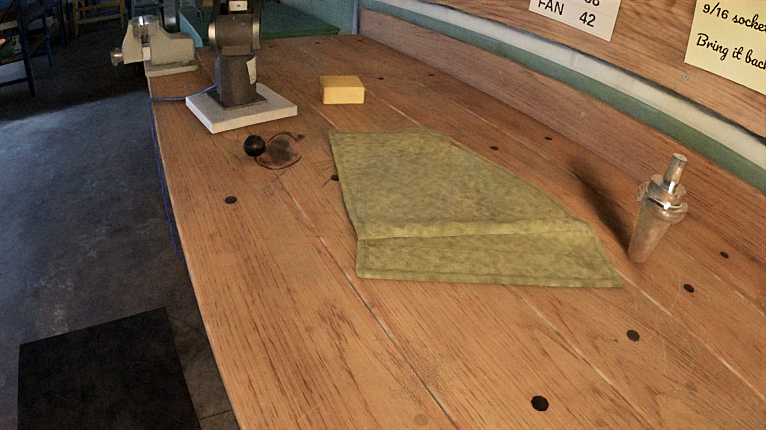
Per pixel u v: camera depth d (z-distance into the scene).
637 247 0.454
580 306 0.400
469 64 0.960
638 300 0.409
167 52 0.933
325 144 0.654
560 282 0.421
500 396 0.313
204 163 0.583
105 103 3.180
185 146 0.623
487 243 0.468
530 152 0.692
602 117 0.687
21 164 2.294
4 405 1.031
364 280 0.416
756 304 0.403
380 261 0.432
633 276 0.442
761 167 0.476
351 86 0.793
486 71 0.918
